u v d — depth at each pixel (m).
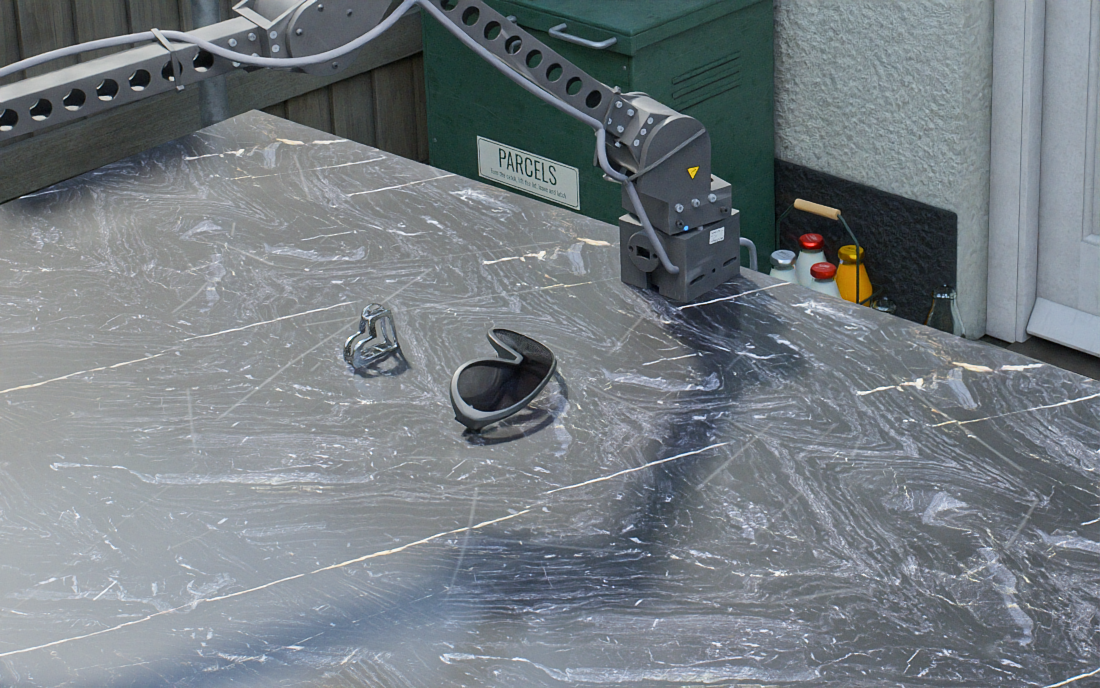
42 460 1.917
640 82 3.685
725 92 3.865
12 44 3.571
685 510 1.839
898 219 3.890
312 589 1.734
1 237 2.342
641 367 2.070
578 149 3.795
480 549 1.786
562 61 2.077
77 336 2.132
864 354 2.092
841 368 2.067
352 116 4.156
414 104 4.282
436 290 2.222
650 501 1.852
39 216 2.391
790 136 4.018
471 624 1.690
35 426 1.972
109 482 1.883
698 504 1.848
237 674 1.633
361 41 1.898
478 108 3.930
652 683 1.621
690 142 2.157
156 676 1.631
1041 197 3.872
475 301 2.198
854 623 1.689
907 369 2.065
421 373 2.061
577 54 3.738
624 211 3.763
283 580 1.746
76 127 3.658
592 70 3.725
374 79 4.177
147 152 2.556
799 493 1.863
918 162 3.849
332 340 2.122
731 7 3.812
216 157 2.542
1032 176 3.838
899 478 1.885
